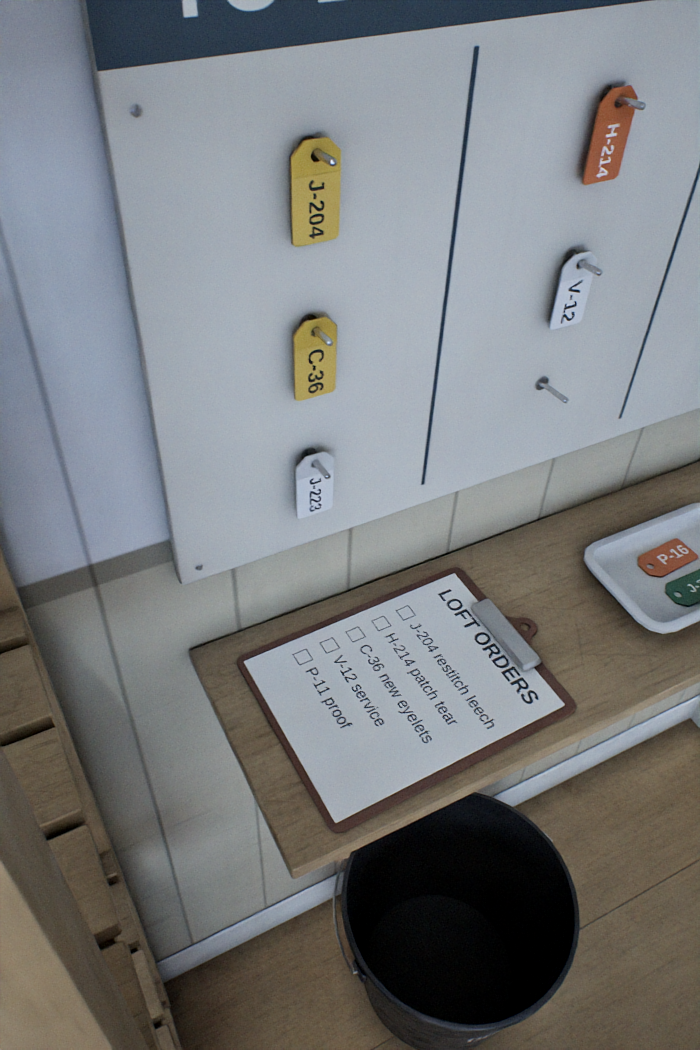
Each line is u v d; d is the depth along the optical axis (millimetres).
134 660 912
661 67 701
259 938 1573
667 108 733
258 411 742
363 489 874
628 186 770
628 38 669
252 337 688
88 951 216
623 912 1627
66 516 744
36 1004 165
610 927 1607
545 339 853
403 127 629
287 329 699
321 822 806
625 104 677
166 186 576
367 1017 1488
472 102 641
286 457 793
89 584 809
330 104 592
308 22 549
